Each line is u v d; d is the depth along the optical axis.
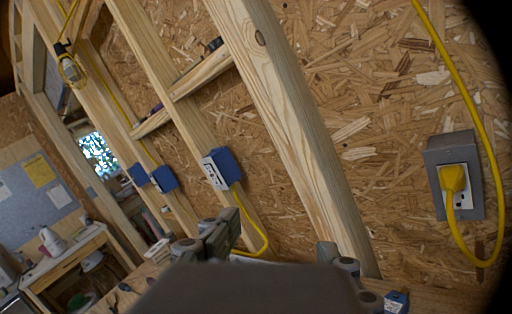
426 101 0.299
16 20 1.276
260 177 0.733
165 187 1.028
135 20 0.642
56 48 0.811
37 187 2.340
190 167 0.968
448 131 0.299
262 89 0.471
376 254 0.489
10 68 2.161
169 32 0.651
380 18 0.283
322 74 0.372
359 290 0.110
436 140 0.299
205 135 0.747
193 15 0.571
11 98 2.257
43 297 2.233
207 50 0.604
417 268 0.439
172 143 0.957
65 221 2.471
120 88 0.991
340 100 0.376
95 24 0.859
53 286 2.342
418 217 0.389
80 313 2.080
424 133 0.321
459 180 0.252
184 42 0.637
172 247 0.115
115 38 0.826
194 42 0.616
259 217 0.848
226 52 0.487
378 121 0.355
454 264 0.382
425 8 0.245
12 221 2.178
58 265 1.905
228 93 0.637
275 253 0.881
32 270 1.949
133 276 1.102
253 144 0.678
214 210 1.032
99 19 0.826
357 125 0.380
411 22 0.264
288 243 0.821
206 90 0.682
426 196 0.363
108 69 0.973
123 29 0.642
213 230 0.134
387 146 0.365
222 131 0.732
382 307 0.098
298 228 0.747
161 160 1.088
